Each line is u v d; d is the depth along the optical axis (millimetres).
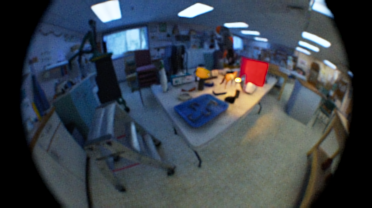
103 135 356
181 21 3366
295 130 933
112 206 298
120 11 1317
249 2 1060
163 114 1671
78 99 886
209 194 572
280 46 4298
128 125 724
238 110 553
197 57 4484
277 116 1364
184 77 918
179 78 899
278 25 1538
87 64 1651
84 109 1026
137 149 532
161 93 789
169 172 721
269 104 1746
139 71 1567
